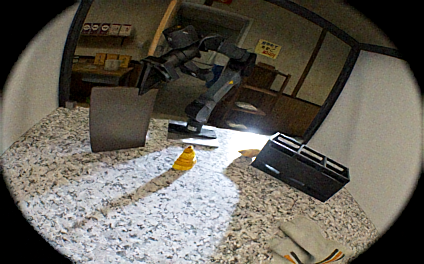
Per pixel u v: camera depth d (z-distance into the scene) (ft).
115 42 6.214
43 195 0.869
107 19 5.352
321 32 6.931
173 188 1.455
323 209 1.590
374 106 1.913
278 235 1.182
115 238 0.837
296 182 1.931
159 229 1.027
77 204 0.960
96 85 7.317
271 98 9.238
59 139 1.498
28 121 1.371
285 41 7.250
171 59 1.344
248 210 1.416
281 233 1.207
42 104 1.602
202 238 1.044
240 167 2.017
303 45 7.432
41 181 0.968
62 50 1.549
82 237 0.733
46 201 0.840
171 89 13.983
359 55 2.113
